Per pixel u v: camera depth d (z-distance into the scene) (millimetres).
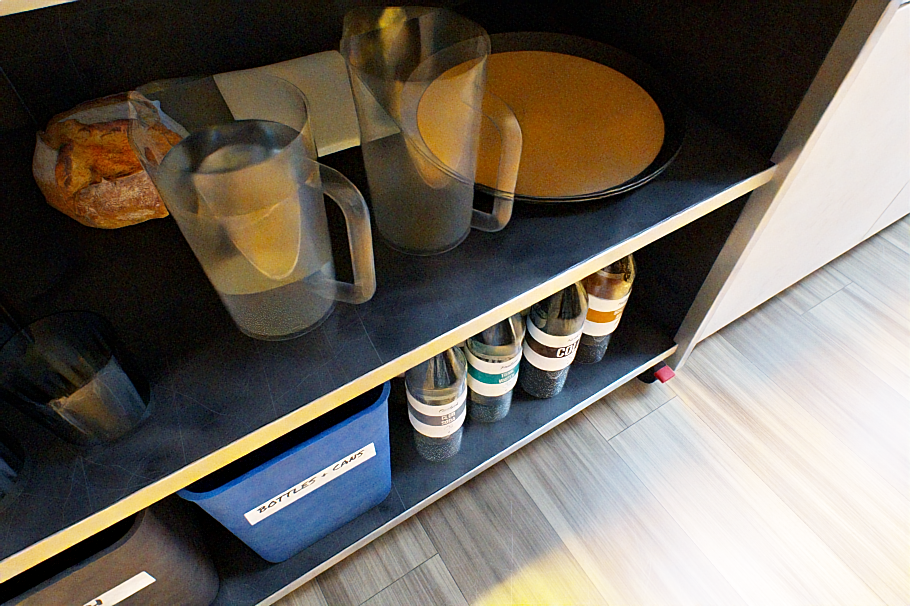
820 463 1046
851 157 841
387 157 708
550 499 999
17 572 436
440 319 558
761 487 1017
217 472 768
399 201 660
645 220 645
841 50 596
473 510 985
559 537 960
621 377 964
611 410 1105
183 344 537
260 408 497
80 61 719
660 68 794
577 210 654
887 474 1036
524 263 604
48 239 616
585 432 1076
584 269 611
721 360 1178
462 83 791
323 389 509
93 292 573
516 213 650
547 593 908
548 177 672
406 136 735
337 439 607
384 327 551
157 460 468
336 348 536
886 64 685
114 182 596
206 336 542
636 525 974
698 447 1061
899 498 1010
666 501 999
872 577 931
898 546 961
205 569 706
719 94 734
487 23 915
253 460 864
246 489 574
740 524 978
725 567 936
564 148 706
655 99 770
